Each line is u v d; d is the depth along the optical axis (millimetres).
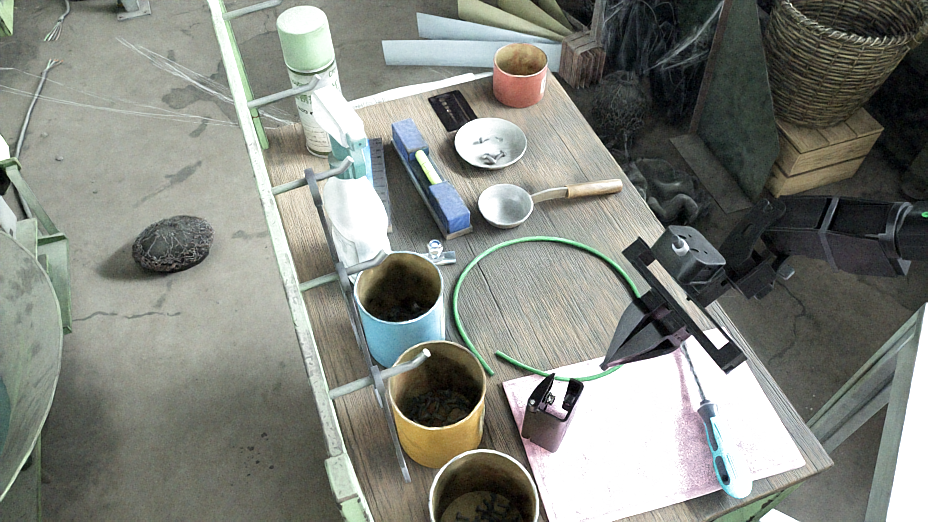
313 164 963
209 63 2387
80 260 1867
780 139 1899
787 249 620
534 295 827
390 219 881
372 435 720
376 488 686
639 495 677
